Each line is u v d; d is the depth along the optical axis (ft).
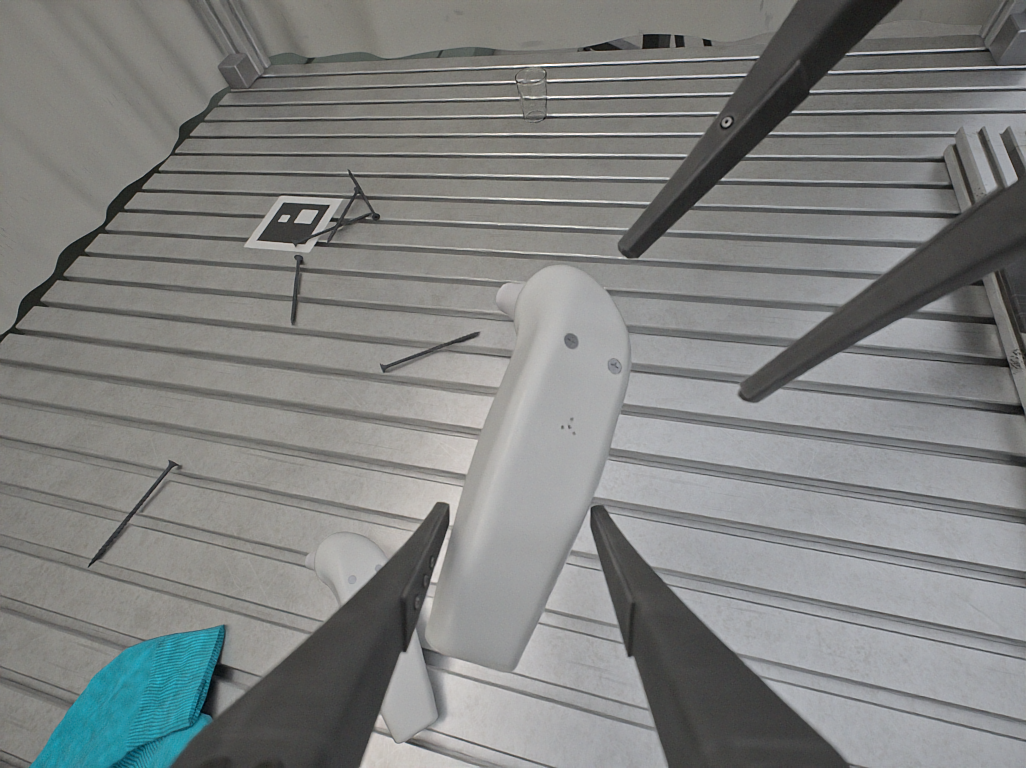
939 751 0.858
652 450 1.222
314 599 1.153
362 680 0.249
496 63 2.344
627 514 1.188
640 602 0.323
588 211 1.710
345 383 1.473
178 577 1.230
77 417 1.558
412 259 1.714
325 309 1.648
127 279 1.890
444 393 1.402
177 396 1.543
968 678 0.904
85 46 1.983
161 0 2.266
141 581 1.281
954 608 0.963
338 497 1.280
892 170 1.600
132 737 1.007
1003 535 1.015
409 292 1.632
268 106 2.489
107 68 2.072
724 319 1.394
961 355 1.239
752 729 0.215
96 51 2.031
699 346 1.359
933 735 0.870
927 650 0.934
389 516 1.257
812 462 1.150
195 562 1.244
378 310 1.610
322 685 0.237
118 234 2.110
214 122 2.485
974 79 1.776
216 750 0.199
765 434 1.201
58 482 1.437
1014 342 1.192
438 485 1.257
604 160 1.844
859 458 1.139
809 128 1.768
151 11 2.257
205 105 2.538
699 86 2.003
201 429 1.465
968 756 0.850
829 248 1.471
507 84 2.254
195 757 0.195
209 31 2.513
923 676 0.915
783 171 1.672
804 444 1.174
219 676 1.132
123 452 1.459
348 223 1.859
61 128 1.983
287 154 2.211
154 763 0.982
